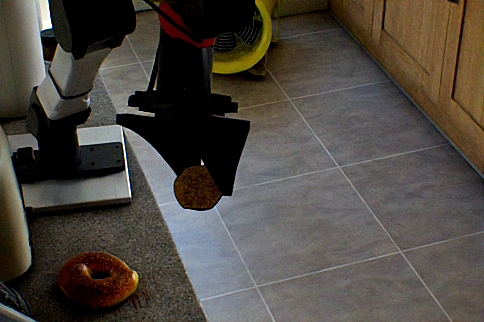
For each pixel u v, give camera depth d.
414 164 3.106
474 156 3.071
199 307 1.273
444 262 2.715
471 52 2.854
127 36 3.842
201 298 2.602
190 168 1.007
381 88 3.498
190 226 2.855
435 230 2.832
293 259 2.730
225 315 2.548
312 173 3.070
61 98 1.346
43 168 1.491
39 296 1.293
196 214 2.902
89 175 1.497
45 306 1.277
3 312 1.053
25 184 1.479
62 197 1.451
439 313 2.549
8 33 1.568
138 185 1.496
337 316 2.542
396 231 2.829
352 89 3.493
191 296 1.291
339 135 3.248
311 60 3.671
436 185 3.013
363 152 3.164
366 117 3.339
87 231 1.405
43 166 1.488
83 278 1.276
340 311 2.558
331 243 2.787
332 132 3.263
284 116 3.348
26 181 1.484
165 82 0.974
